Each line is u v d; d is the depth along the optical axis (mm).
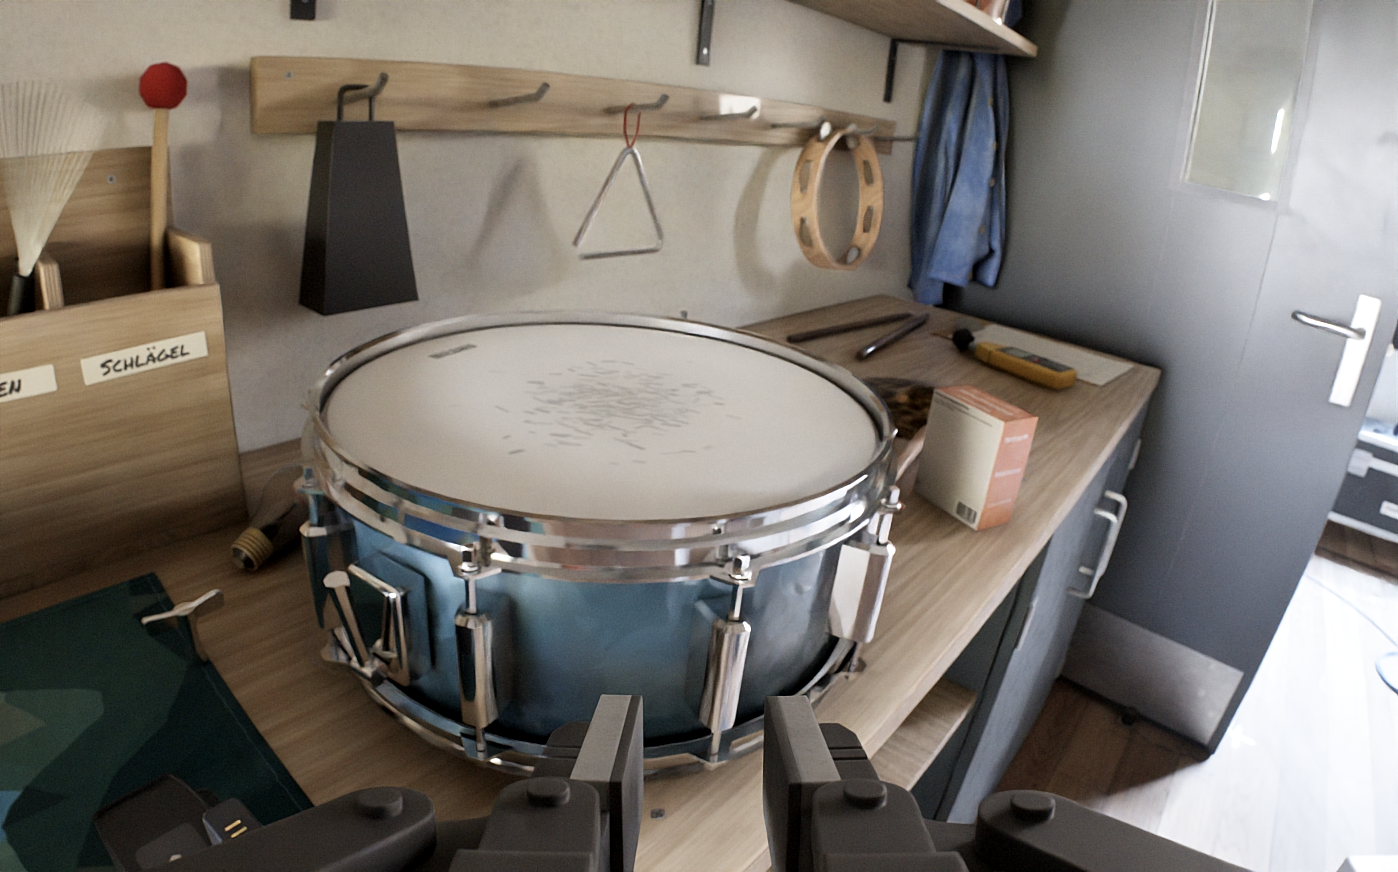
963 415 699
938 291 1689
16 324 420
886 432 464
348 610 349
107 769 342
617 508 370
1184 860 62
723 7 1044
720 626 355
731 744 397
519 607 362
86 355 464
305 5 616
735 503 385
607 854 88
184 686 413
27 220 437
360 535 401
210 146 603
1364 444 2488
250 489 647
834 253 1494
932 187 1688
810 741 104
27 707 367
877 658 515
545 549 337
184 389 529
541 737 392
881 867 60
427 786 378
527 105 828
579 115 889
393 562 378
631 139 995
